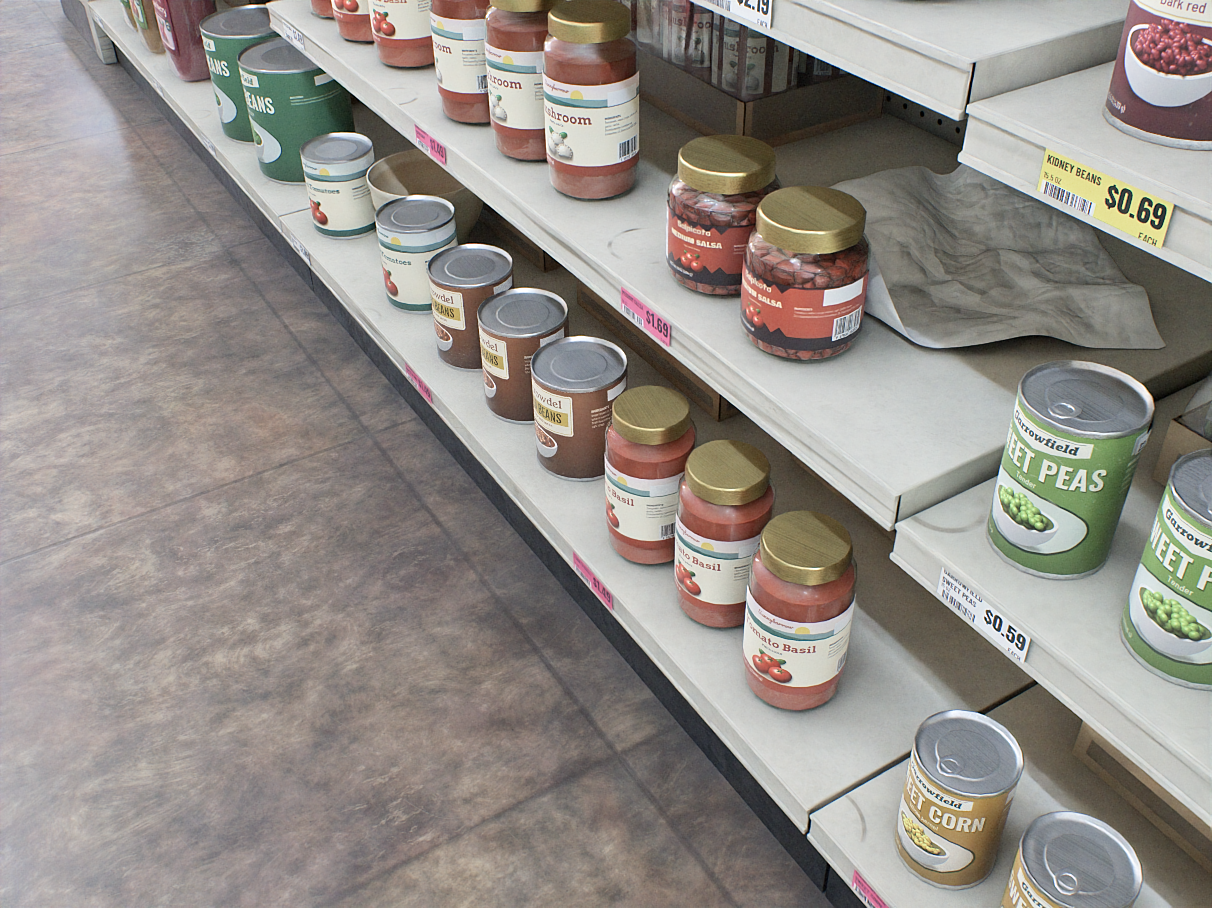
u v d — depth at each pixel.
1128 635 0.685
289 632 1.293
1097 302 0.933
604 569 1.157
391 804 1.116
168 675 1.248
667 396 1.102
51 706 1.218
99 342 1.766
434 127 1.257
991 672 1.044
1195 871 0.888
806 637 0.951
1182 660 0.656
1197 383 0.895
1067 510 0.701
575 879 1.050
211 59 1.913
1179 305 0.945
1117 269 0.987
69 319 1.820
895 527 0.781
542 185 1.141
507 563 1.372
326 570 1.369
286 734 1.184
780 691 0.994
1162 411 0.868
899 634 1.082
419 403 1.579
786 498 1.235
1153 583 0.653
